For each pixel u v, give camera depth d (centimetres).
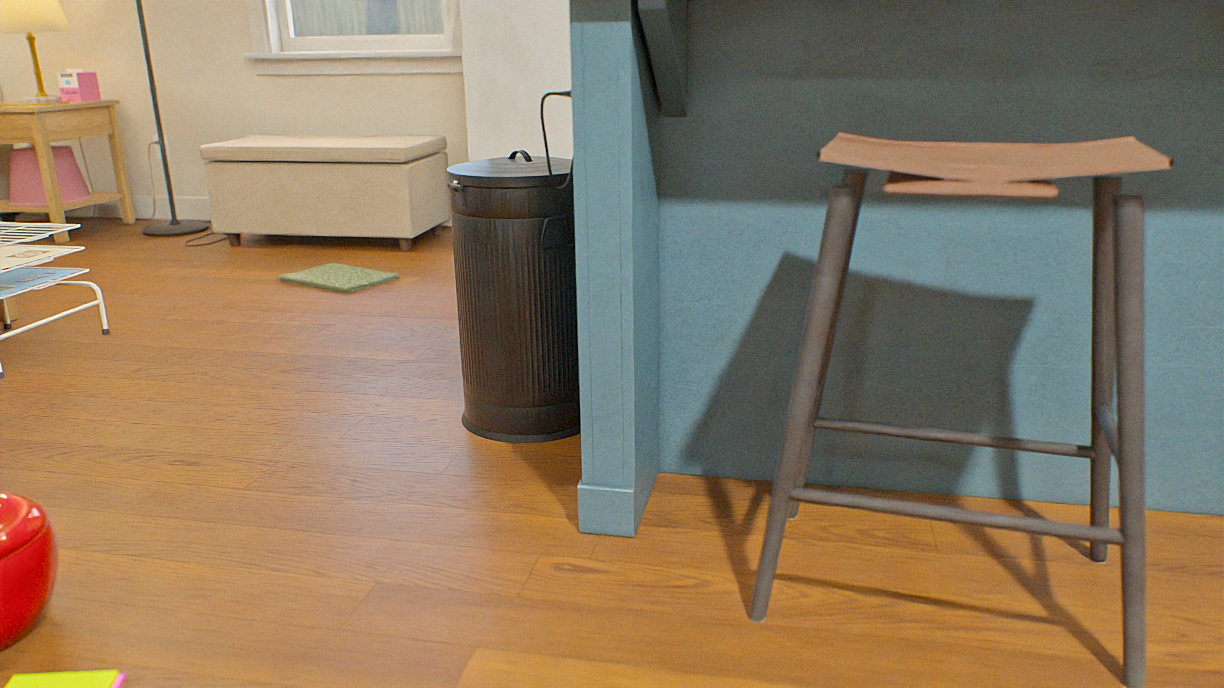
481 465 186.2
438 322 282.0
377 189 370.1
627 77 135.4
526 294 187.1
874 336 164.7
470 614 137.7
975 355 162.1
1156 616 134.4
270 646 131.2
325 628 135.0
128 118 449.4
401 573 148.7
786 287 165.3
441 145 397.0
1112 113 146.1
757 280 166.0
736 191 161.9
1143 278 111.0
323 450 194.3
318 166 372.3
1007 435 165.3
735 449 176.9
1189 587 141.3
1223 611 135.3
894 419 168.6
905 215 157.3
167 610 140.0
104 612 139.8
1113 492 164.5
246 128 438.2
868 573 146.4
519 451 192.2
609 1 132.6
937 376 164.6
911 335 163.3
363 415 212.3
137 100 445.5
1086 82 145.5
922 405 166.8
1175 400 157.5
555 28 314.9
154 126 447.8
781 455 129.1
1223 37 139.8
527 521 164.1
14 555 127.1
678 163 162.5
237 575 148.9
